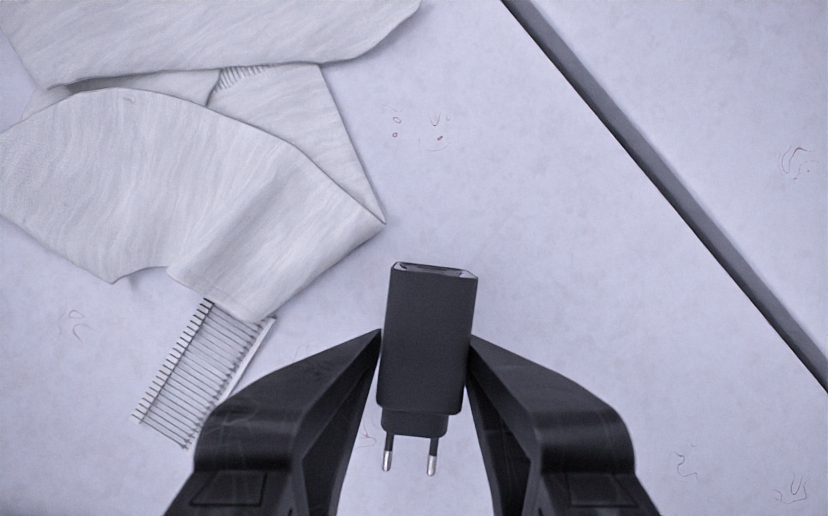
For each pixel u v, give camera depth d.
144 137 0.139
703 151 0.151
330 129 0.144
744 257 0.155
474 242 0.150
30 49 0.131
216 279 0.127
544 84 0.149
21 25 0.131
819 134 0.152
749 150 0.152
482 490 0.154
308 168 0.142
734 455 0.157
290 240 0.137
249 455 0.062
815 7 0.150
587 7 0.148
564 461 0.063
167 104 0.137
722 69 0.150
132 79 0.140
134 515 0.151
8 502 0.149
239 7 0.139
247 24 0.138
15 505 0.149
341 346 0.111
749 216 0.153
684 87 0.150
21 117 0.144
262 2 0.139
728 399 0.156
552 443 0.063
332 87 0.146
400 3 0.142
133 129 0.139
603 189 0.151
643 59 0.149
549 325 0.152
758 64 0.151
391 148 0.148
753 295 0.167
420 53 0.147
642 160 0.162
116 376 0.148
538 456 0.064
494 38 0.147
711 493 0.157
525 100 0.149
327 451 0.095
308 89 0.142
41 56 0.131
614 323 0.153
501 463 0.094
